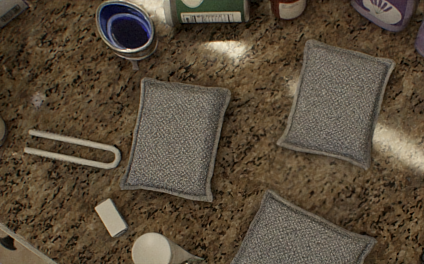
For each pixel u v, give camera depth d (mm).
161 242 648
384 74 814
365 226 800
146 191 808
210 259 795
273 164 811
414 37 835
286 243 773
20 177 811
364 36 835
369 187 807
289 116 806
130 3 787
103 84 828
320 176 809
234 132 818
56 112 823
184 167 786
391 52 832
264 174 810
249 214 803
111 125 820
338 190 806
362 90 799
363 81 801
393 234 798
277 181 808
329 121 794
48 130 820
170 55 833
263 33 836
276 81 827
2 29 842
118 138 818
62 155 808
